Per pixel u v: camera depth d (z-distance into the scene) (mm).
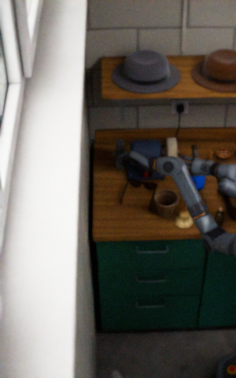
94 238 2950
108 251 3042
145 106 3250
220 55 2857
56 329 1116
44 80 1628
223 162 3273
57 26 1812
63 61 1686
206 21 2900
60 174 1388
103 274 3167
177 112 3235
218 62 2809
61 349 1087
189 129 3335
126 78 2864
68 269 1209
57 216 1303
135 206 3071
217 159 3289
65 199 1336
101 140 3377
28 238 1263
